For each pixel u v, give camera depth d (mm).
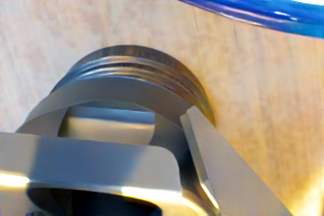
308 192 191
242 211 77
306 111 177
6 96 182
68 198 156
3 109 184
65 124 134
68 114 134
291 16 51
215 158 96
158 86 145
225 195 83
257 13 51
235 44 169
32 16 169
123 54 165
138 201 154
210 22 167
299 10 51
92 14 168
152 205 176
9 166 96
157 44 171
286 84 174
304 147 183
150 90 142
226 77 174
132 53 166
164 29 168
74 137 132
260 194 78
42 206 127
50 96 146
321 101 175
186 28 168
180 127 135
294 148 184
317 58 169
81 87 142
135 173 95
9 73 178
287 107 177
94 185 96
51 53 174
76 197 173
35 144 95
